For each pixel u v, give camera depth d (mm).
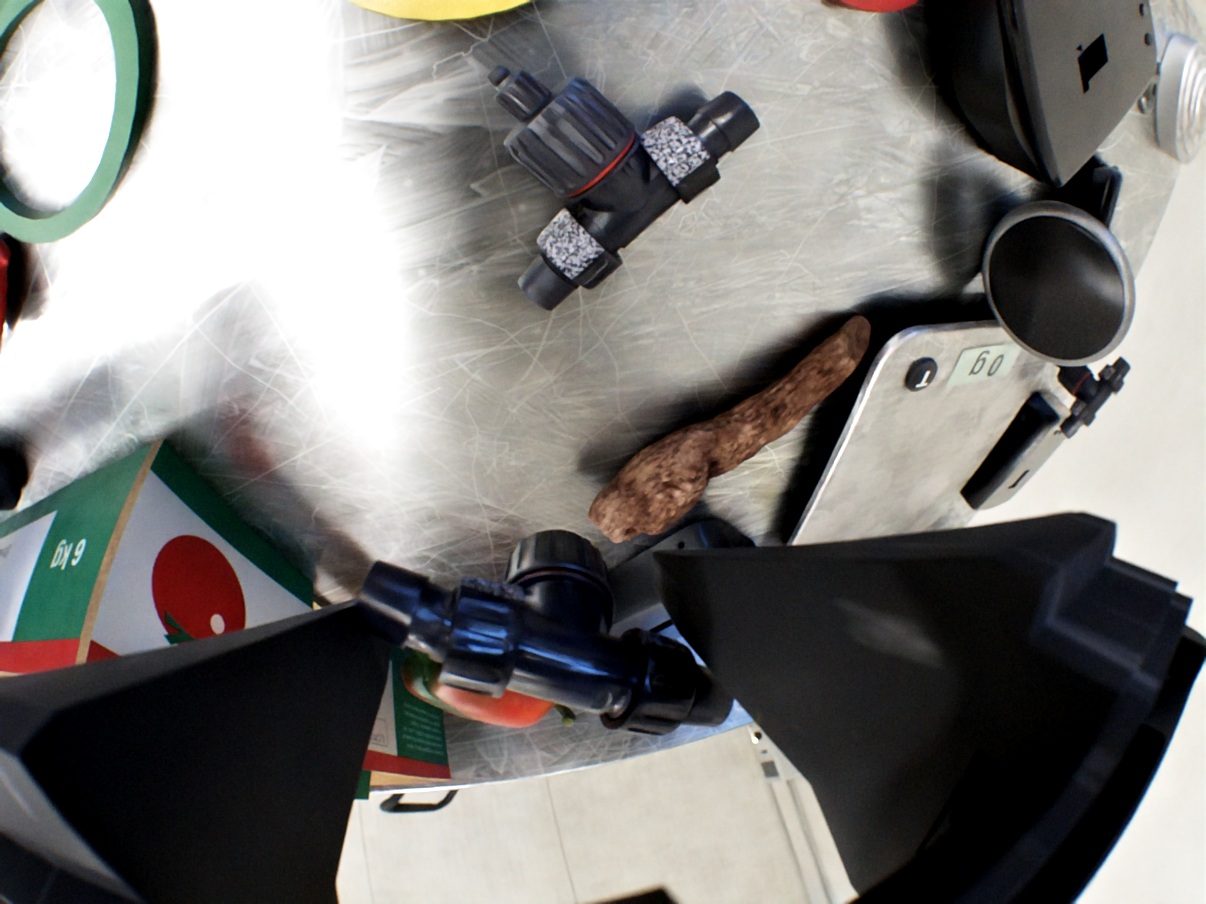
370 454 156
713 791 1961
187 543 122
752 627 66
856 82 90
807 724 55
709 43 80
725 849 1742
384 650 79
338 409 137
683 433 174
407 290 115
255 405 124
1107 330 105
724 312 147
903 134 103
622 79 85
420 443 158
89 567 82
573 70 81
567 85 70
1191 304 208
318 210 89
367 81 70
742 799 1916
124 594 85
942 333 153
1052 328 130
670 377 164
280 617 171
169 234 75
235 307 99
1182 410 252
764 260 134
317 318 111
